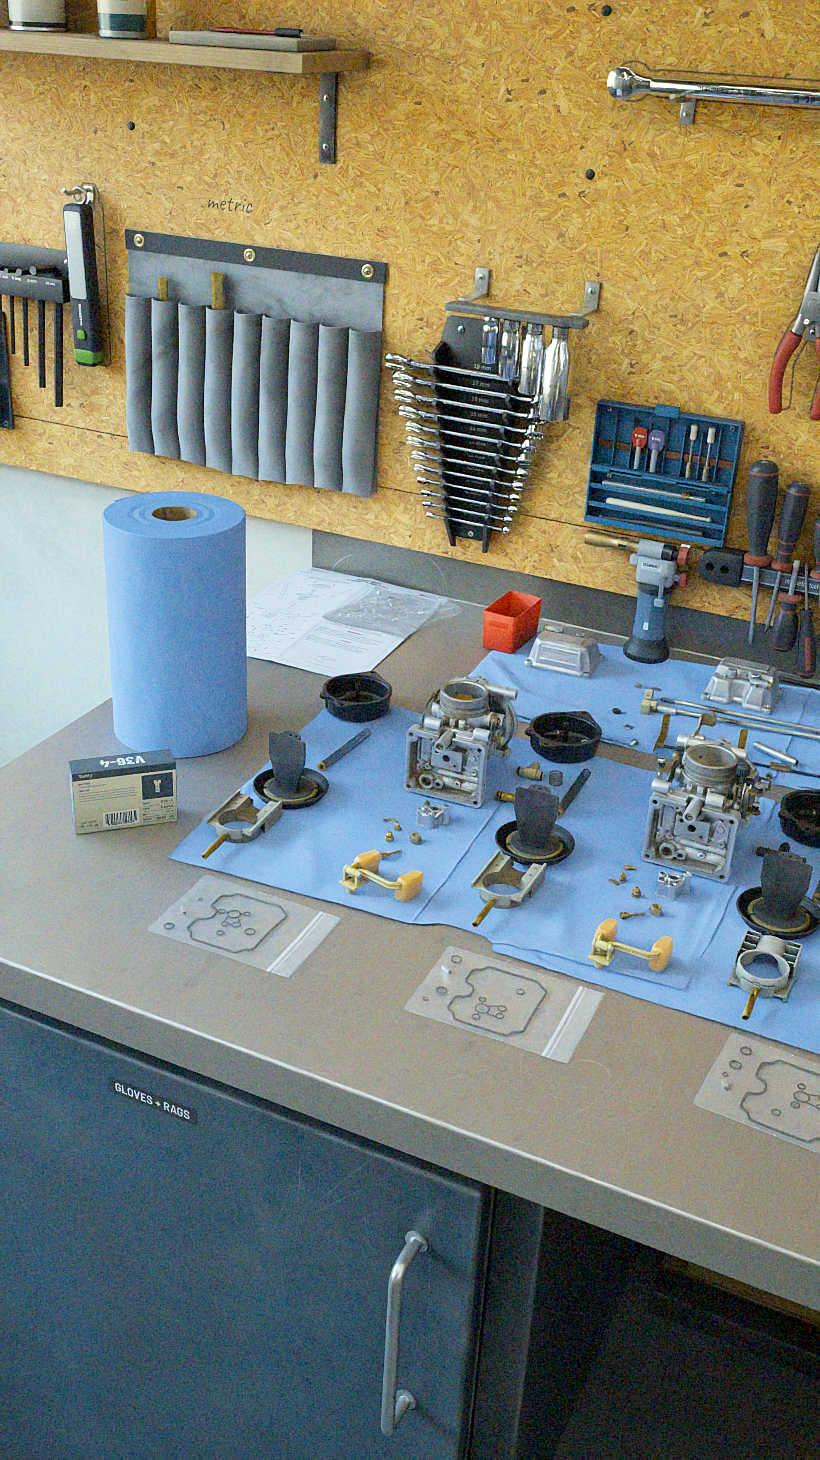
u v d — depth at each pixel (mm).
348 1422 1219
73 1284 1319
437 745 1319
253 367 1754
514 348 1550
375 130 1588
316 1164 1103
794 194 1426
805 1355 1687
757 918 1197
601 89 1466
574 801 1371
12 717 2273
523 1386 1139
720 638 1670
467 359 1646
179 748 1407
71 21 1697
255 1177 1142
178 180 1720
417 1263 1098
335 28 1562
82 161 1767
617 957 1153
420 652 1660
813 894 1246
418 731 1335
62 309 1849
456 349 1647
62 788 1351
